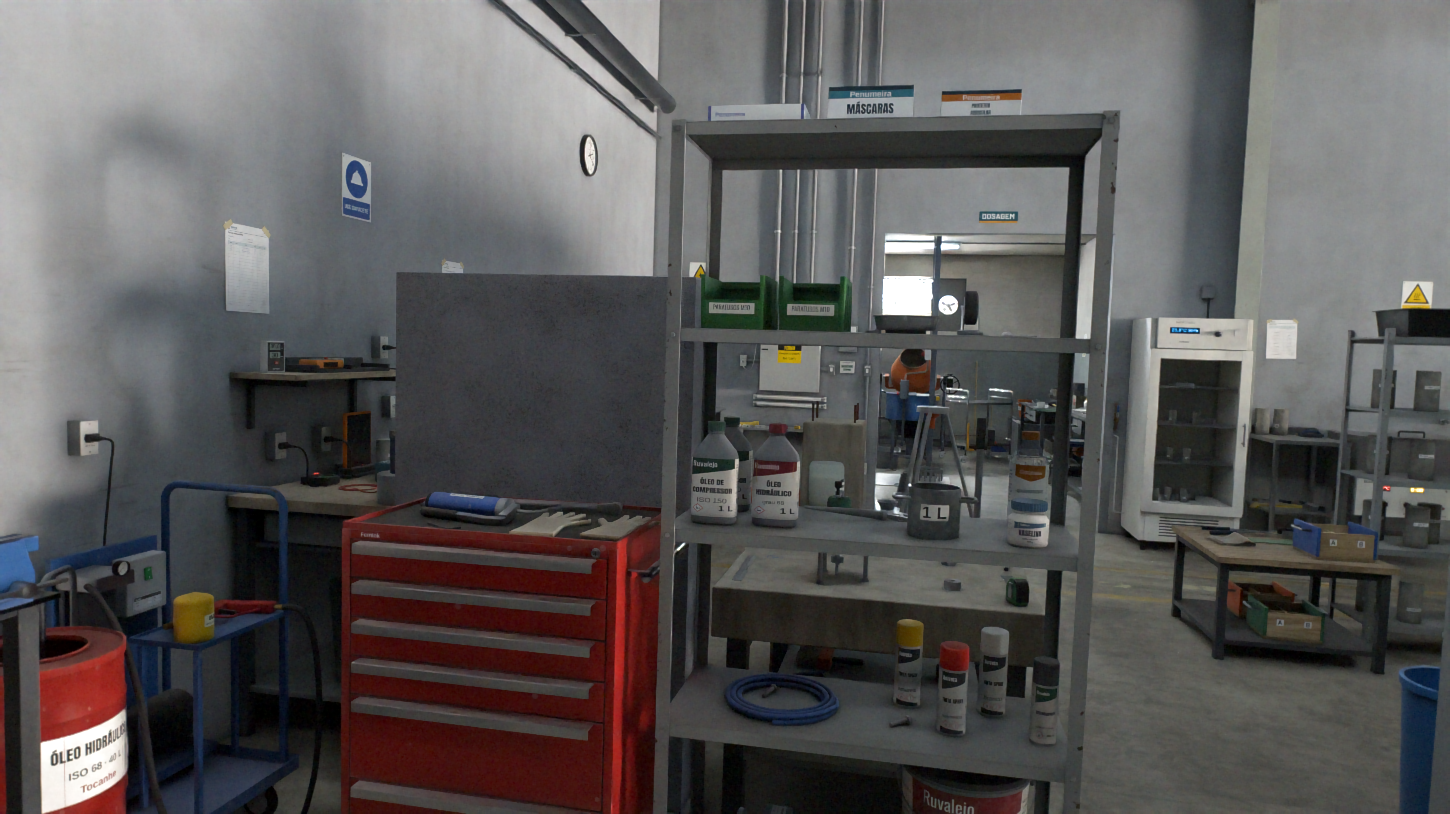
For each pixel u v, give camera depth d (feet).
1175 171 23.371
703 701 7.251
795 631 8.477
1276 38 22.351
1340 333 22.823
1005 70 24.059
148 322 9.087
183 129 9.410
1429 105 22.147
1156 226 23.537
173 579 9.540
